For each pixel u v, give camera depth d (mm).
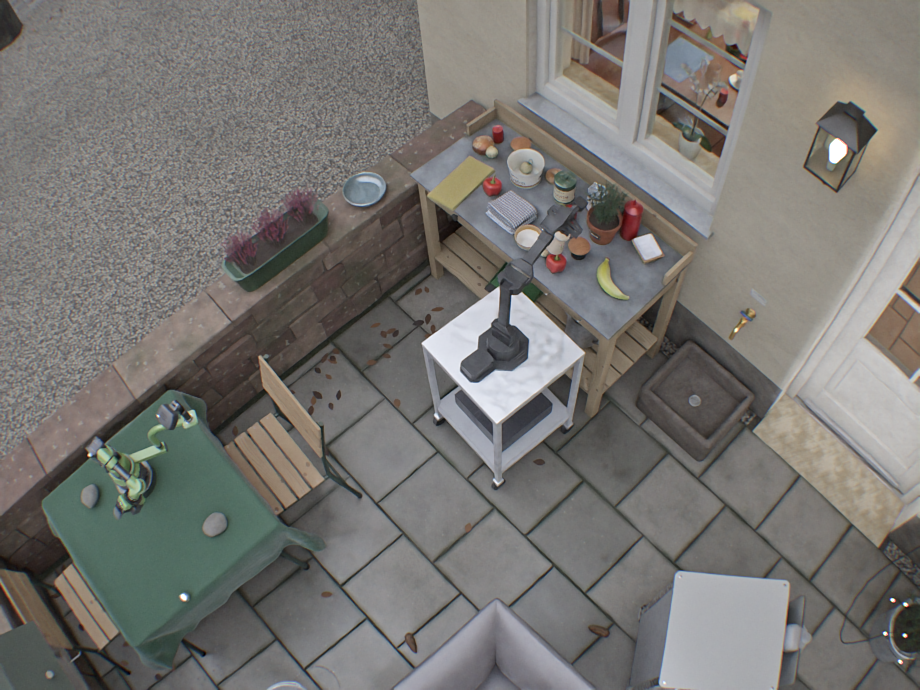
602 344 3216
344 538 3608
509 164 3453
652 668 2649
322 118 4994
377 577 3505
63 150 5111
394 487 3723
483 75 3756
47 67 5692
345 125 4943
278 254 3387
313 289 3726
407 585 3478
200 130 5045
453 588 3459
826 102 2202
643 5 2670
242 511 2932
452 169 3553
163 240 4584
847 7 1875
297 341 3954
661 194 3277
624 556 3474
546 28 3239
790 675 2406
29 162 5096
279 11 5672
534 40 3329
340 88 5131
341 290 3933
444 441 3824
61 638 2707
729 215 3000
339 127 4938
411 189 3717
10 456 3117
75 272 4524
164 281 4428
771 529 3466
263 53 5409
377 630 3377
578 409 3860
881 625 3020
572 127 3498
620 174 3360
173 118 5139
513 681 2719
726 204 2971
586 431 3800
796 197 2612
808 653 3133
